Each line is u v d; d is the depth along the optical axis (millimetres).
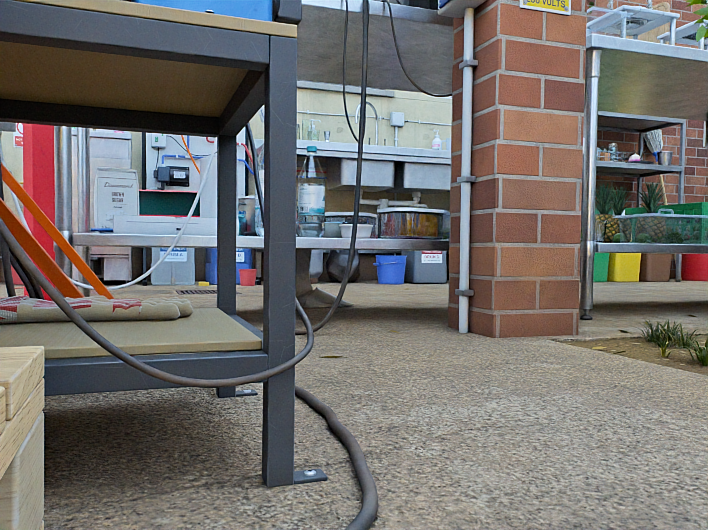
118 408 828
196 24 521
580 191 1622
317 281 4125
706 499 544
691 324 1919
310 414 806
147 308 713
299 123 4446
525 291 1577
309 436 710
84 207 2062
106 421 766
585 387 991
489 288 1565
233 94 748
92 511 504
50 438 696
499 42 1527
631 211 2753
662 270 4971
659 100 2616
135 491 546
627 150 5418
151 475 584
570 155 1607
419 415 807
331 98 4518
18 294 2857
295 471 586
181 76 674
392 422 772
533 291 1585
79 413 802
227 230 885
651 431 750
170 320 720
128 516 495
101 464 613
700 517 507
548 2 1564
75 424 752
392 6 1718
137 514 499
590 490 560
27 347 427
